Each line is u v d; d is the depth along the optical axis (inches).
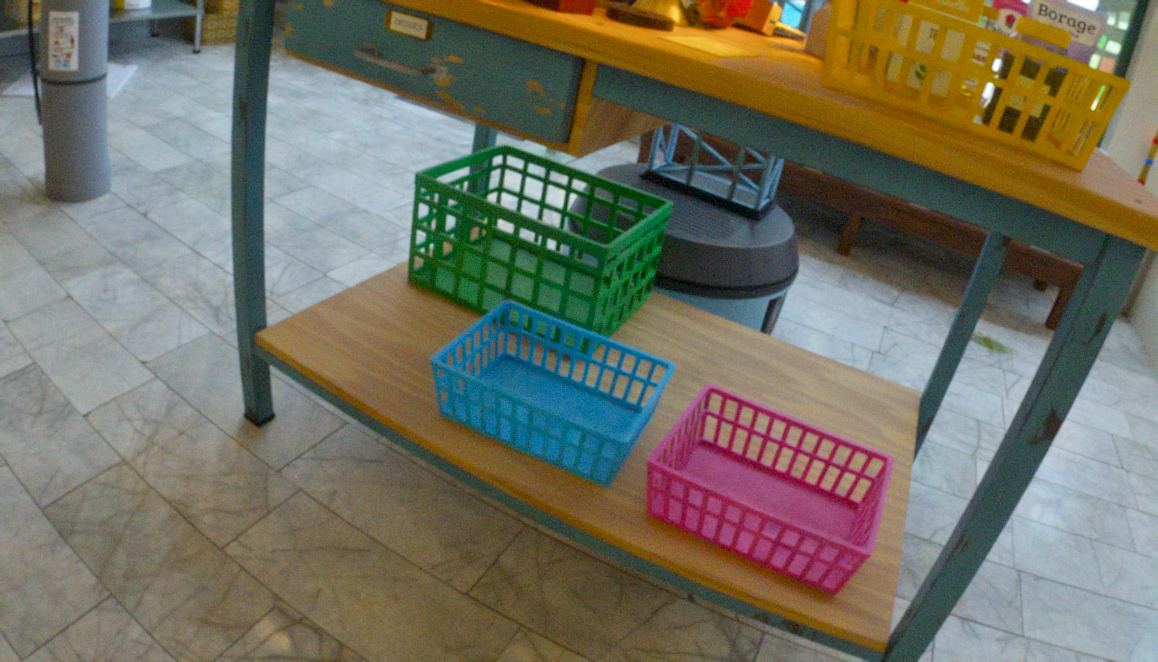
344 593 32.57
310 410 44.69
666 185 73.16
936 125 25.49
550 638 34.50
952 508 54.02
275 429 41.74
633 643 35.71
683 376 49.05
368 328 43.41
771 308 68.66
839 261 100.17
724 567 33.43
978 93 25.72
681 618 38.27
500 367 43.89
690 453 41.01
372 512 38.60
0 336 36.52
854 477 42.94
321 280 60.13
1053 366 24.81
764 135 26.03
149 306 47.63
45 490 28.48
